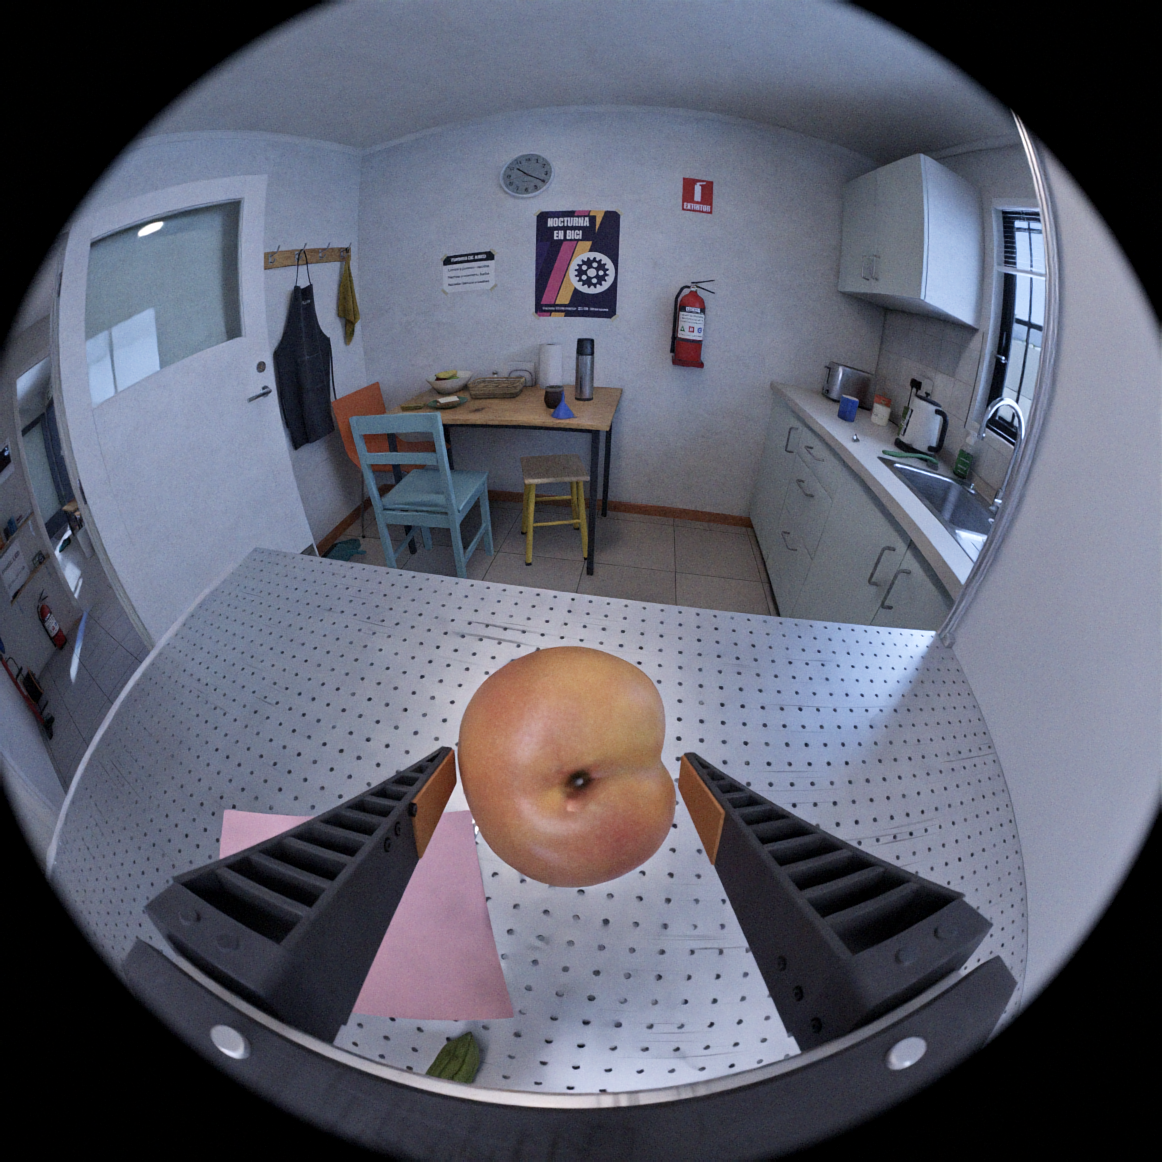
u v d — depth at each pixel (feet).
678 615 1.889
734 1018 0.566
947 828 0.910
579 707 0.407
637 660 1.670
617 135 4.140
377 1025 0.483
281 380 4.949
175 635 1.531
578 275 5.839
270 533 4.933
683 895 0.922
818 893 0.174
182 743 1.062
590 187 4.840
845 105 1.946
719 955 0.751
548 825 0.361
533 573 6.675
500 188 4.944
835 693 1.504
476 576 6.567
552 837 0.355
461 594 1.959
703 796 0.362
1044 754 0.776
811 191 4.122
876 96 1.362
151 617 3.022
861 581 3.355
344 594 1.914
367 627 1.744
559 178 4.776
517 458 8.020
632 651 1.709
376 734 1.316
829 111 2.297
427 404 5.744
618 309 6.114
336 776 1.152
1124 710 0.365
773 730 1.385
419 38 1.215
